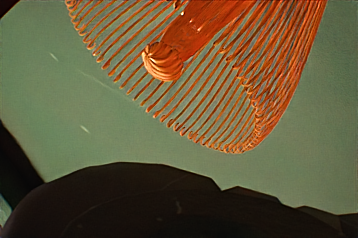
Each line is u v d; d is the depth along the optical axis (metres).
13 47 0.632
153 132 0.578
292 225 0.051
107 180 0.055
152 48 0.230
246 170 0.526
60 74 0.611
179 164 0.590
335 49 0.377
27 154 0.817
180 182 0.056
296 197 0.509
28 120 0.738
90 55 0.552
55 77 0.622
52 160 0.779
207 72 0.467
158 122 0.560
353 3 0.346
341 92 0.398
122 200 0.052
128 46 0.507
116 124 0.611
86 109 0.628
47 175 0.826
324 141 0.440
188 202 0.052
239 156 0.518
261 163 0.506
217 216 0.051
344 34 0.365
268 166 0.503
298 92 0.422
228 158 0.531
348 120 0.411
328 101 0.410
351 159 0.436
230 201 0.053
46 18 0.555
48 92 0.654
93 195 0.054
